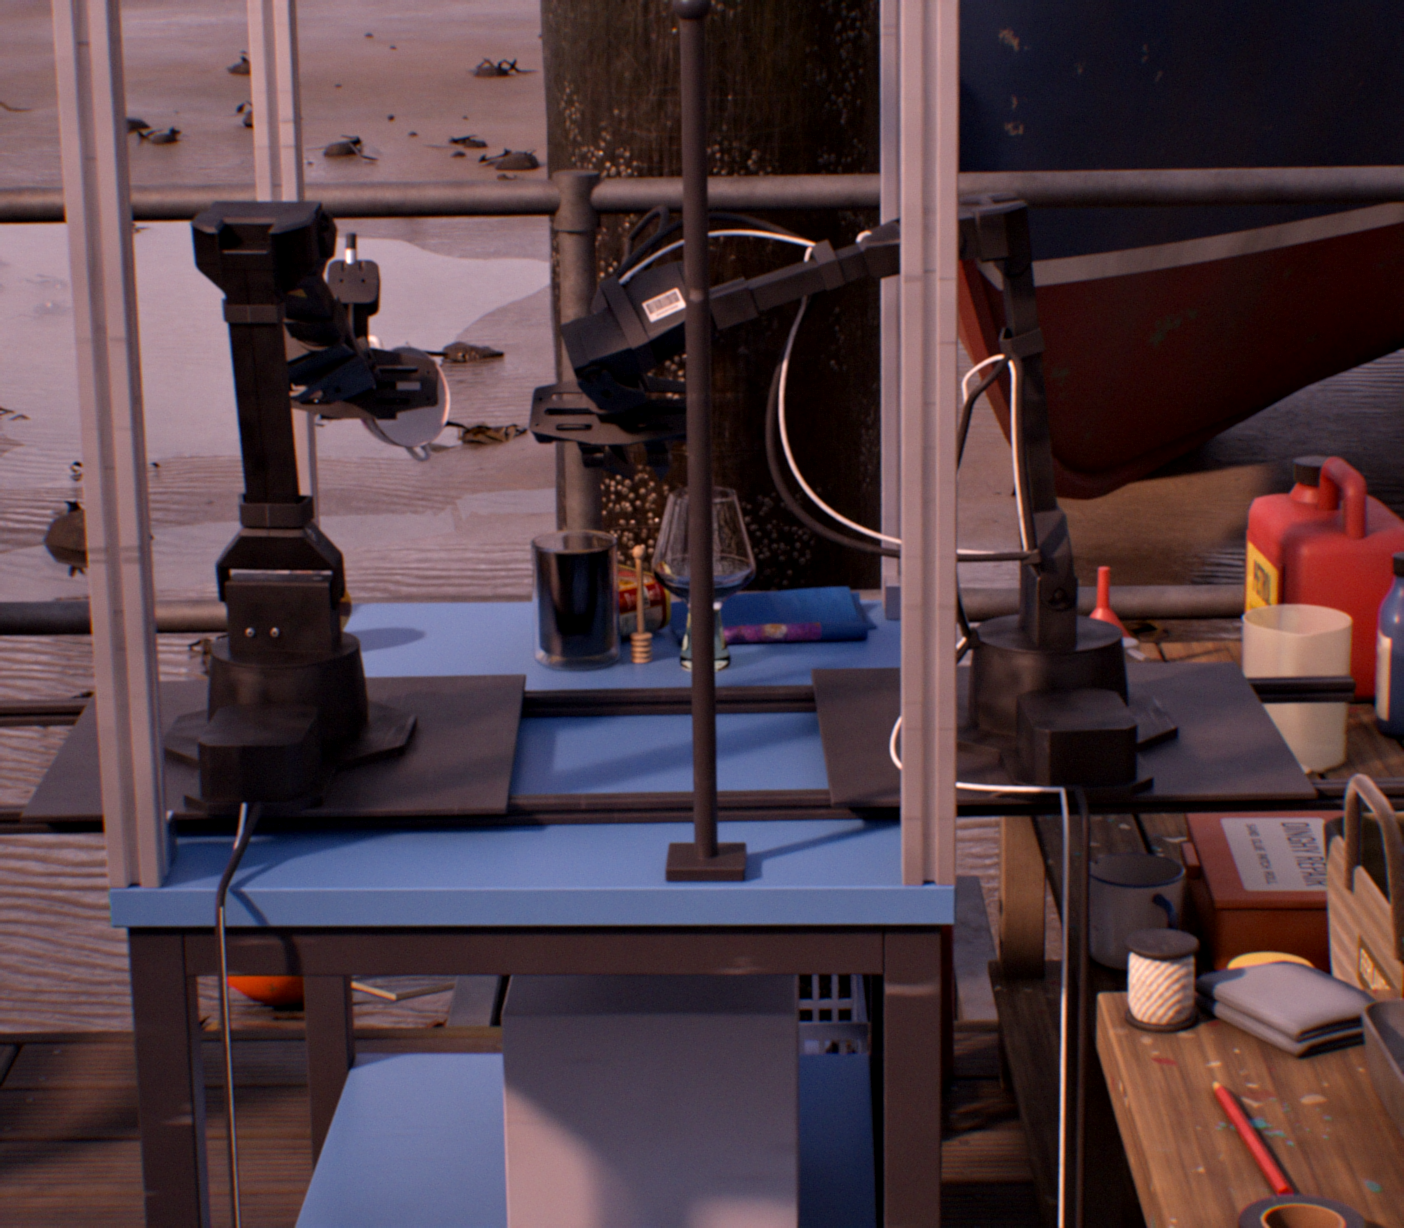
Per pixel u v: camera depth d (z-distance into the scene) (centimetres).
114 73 236.5
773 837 260.4
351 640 278.0
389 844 260.3
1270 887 284.0
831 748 274.0
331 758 270.5
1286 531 360.2
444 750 275.2
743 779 274.9
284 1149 377.9
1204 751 271.5
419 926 251.2
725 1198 289.1
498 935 252.0
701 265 240.9
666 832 262.0
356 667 275.3
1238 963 233.1
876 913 249.4
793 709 293.1
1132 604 389.7
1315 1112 185.6
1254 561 371.7
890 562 326.0
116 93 237.1
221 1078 398.3
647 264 271.0
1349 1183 176.5
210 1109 389.2
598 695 292.6
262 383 266.7
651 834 261.6
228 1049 250.8
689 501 245.7
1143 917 282.4
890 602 322.9
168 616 391.0
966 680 292.9
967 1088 391.6
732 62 391.7
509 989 291.2
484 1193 310.7
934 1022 252.5
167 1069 255.7
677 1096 286.8
